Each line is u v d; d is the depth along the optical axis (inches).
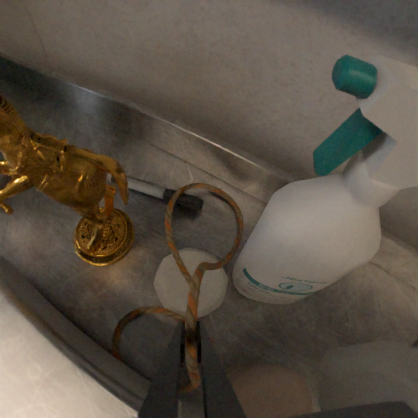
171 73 13.08
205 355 4.56
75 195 7.70
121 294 10.74
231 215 13.39
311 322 10.75
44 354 5.38
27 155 6.33
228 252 12.30
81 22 12.74
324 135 11.19
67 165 7.20
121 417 4.86
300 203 6.11
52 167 6.87
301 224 5.98
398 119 3.17
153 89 14.72
